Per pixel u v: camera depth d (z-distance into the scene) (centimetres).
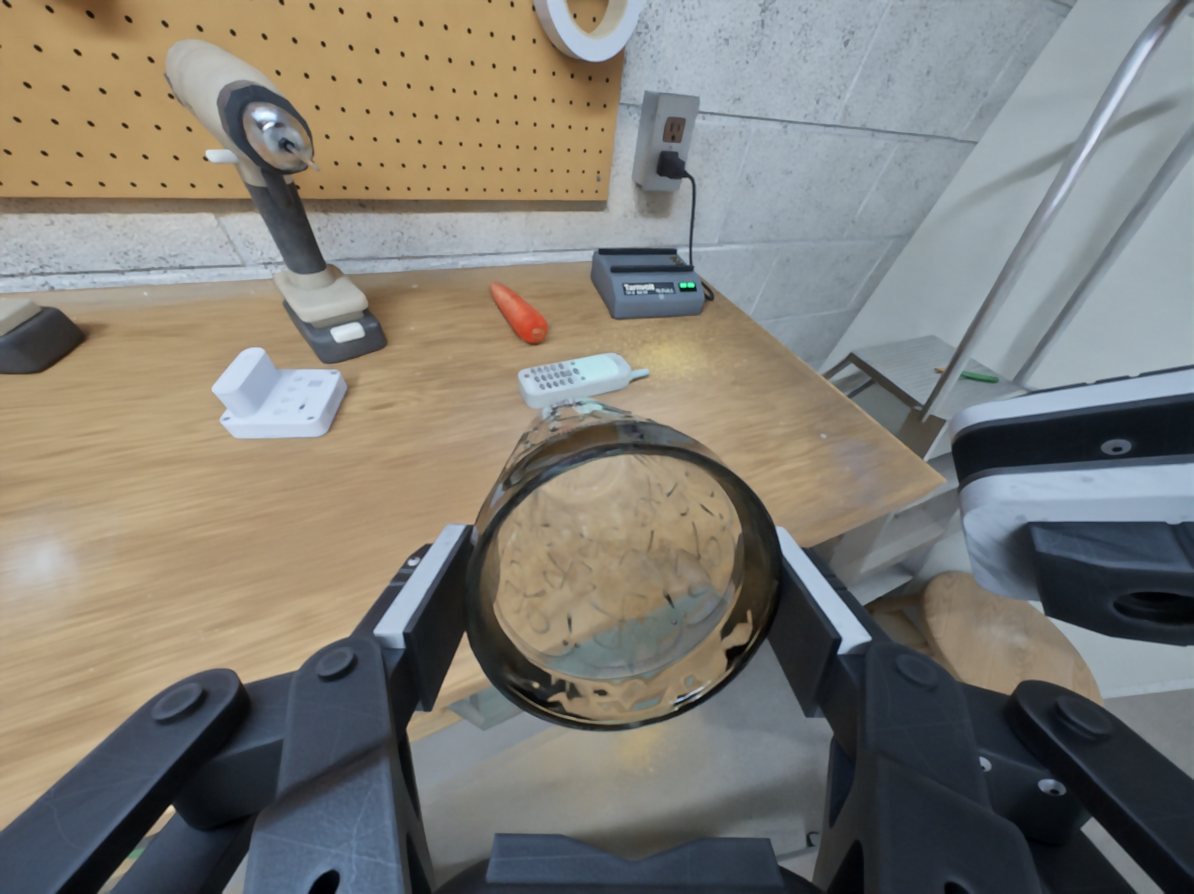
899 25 60.8
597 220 64.8
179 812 5.3
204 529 28.1
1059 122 74.6
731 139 63.6
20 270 43.1
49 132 36.0
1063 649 76.3
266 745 5.2
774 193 74.7
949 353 86.8
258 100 24.1
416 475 33.5
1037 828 5.3
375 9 38.2
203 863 5.1
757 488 37.3
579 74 48.1
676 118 53.2
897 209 91.1
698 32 51.5
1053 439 5.6
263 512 29.5
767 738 98.6
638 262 58.3
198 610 24.6
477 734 92.0
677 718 99.1
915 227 98.5
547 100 48.7
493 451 36.4
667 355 50.9
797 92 62.3
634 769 91.2
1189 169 63.5
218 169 42.0
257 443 33.7
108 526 27.4
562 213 61.7
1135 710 114.5
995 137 82.9
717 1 49.9
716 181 68.0
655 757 93.2
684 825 85.7
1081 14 69.6
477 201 55.9
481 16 41.3
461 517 31.3
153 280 48.3
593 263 60.0
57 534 26.7
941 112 76.0
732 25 52.4
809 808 90.3
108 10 32.7
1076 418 5.3
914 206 92.6
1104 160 70.9
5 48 32.1
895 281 106.6
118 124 37.2
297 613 25.2
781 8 53.1
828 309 110.9
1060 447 5.6
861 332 118.2
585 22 44.8
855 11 57.0
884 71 65.4
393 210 52.7
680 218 70.6
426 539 29.7
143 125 37.8
